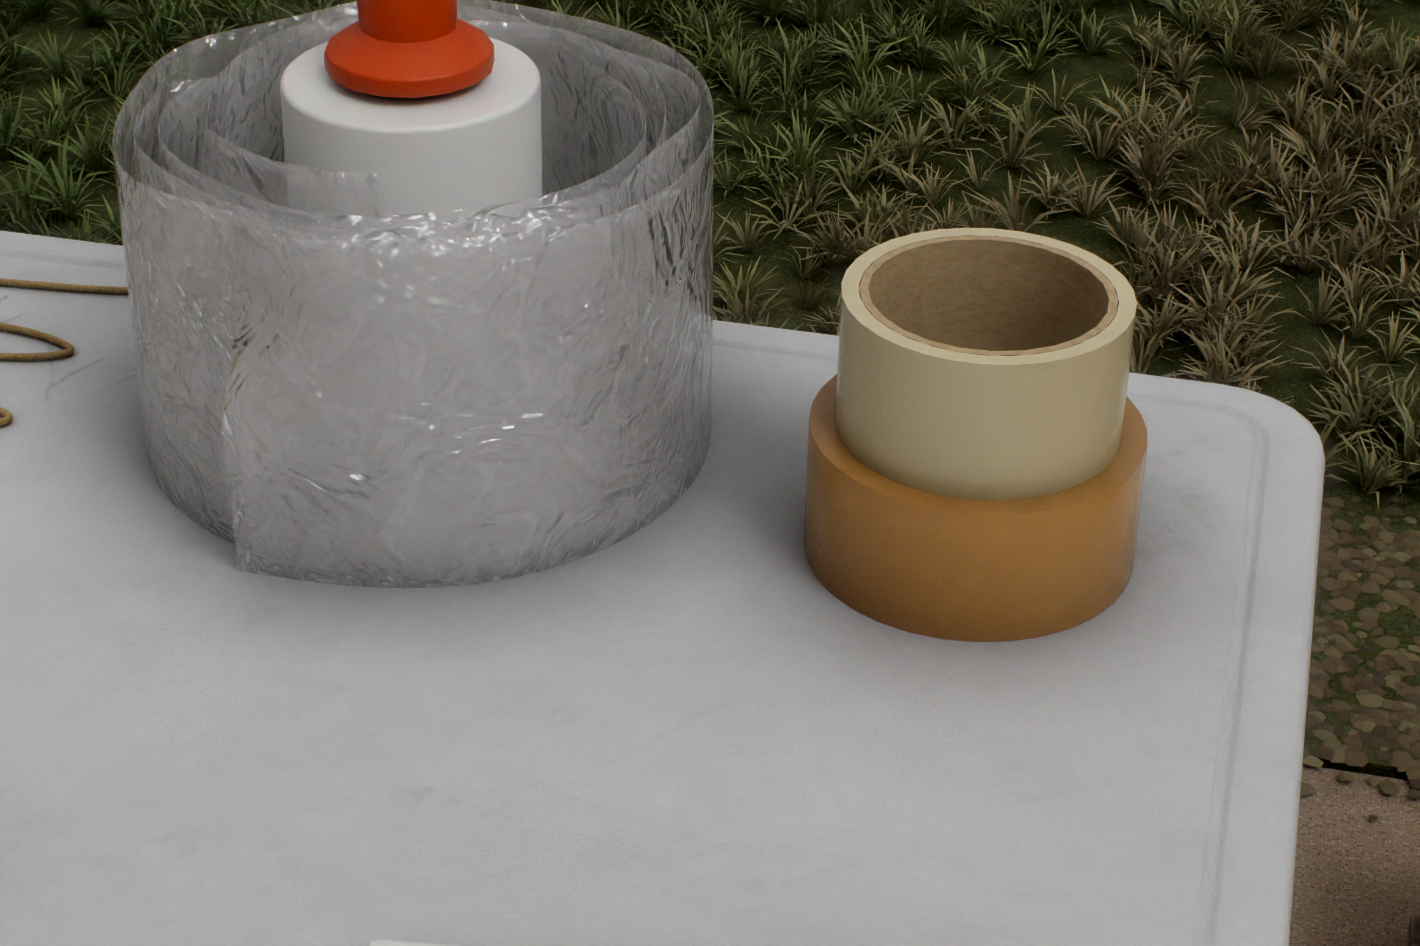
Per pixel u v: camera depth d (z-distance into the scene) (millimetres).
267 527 902
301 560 886
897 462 839
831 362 1006
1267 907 746
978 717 819
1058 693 830
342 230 878
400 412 909
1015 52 3170
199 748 799
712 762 797
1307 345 2566
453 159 863
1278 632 860
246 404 972
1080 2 3216
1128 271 2692
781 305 2617
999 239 881
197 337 1014
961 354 814
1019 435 823
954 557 837
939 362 813
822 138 2952
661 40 3144
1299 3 3250
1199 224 2722
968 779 792
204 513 909
